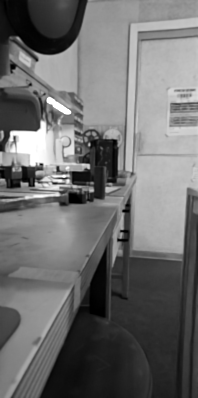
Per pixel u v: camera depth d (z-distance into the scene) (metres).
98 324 0.589
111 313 1.781
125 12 2.511
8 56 0.474
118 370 0.463
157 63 2.549
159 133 2.633
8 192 0.701
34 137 1.681
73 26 0.393
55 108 1.738
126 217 1.879
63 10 0.375
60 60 2.119
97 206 0.510
